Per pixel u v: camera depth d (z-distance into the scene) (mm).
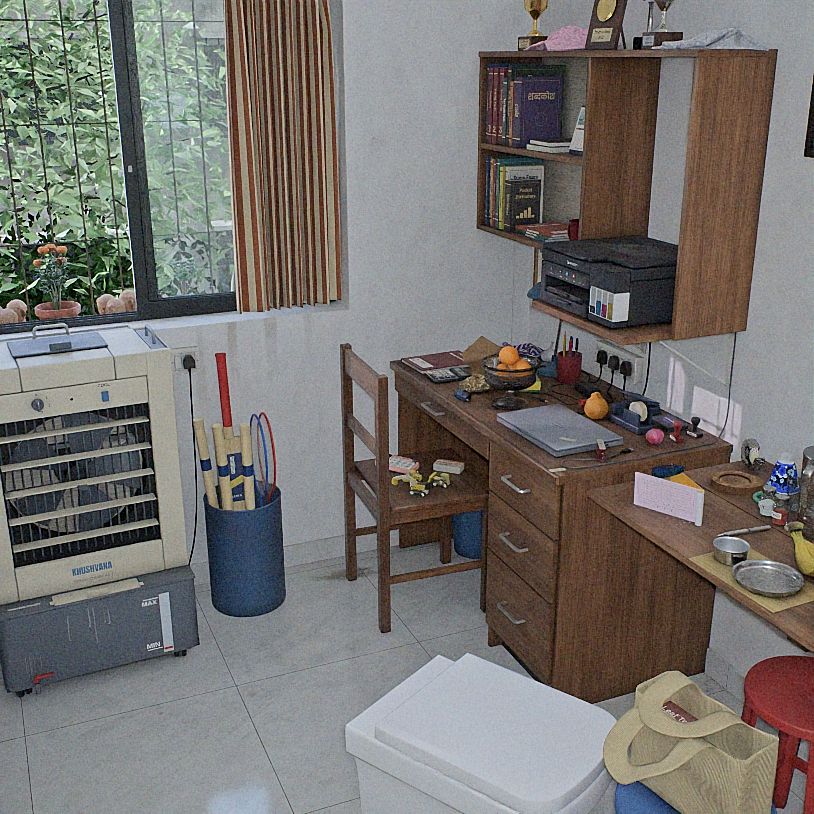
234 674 3077
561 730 2099
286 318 3429
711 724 1762
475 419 3030
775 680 2273
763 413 2701
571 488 2651
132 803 2548
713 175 2516
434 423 3741
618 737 1808
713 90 2439
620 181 2962
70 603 2882
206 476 3254
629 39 3016
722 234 2584
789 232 2527
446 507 3229
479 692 2225
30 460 2833
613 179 2950
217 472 3432
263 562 3344
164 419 2918
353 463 3473
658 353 3093
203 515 3533
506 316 3770
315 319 3472
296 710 2907
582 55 2828
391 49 3286
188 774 2650
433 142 3443
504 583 3011
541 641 2840
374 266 3498
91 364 2778
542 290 2948
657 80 2906
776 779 2500
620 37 3055
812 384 2524
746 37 2550
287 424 3552
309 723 2850
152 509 3041
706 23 2701
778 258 2573
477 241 3626
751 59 2455
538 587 2813
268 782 2620
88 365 2775
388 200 3443
